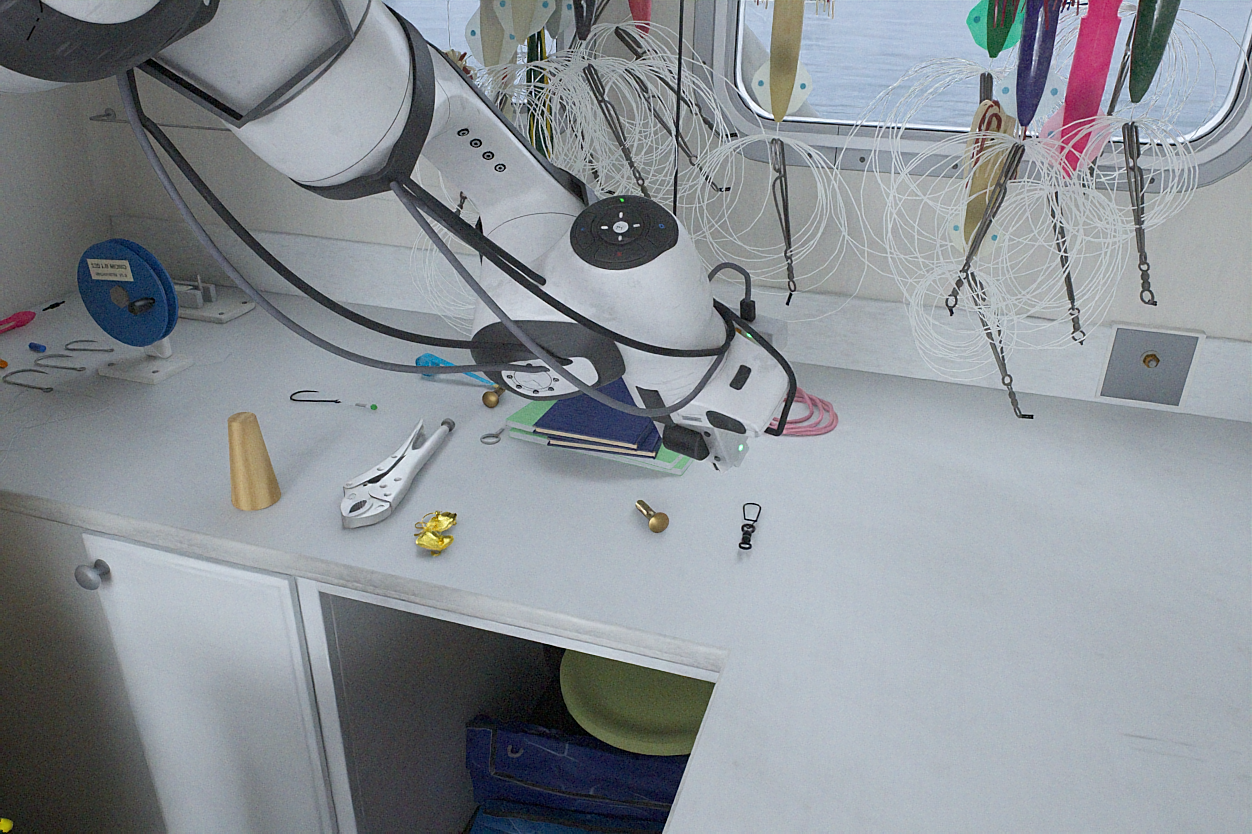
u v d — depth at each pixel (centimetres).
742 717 75.7
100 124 163.7
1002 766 71.5
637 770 132.2
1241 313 120.5
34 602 115.5
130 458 112.3
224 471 109.8
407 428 120.1
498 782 142.4
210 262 167.3
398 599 93.0
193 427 119.7
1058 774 70.8
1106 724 75.5
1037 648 83.6
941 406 127.7
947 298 102.1
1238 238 117.1
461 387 131.4
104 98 161.6
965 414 125.6
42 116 154.8
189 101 156.5
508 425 119.0
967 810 67.8
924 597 90.0
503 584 91.1
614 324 65.3
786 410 74.1
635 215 63.5
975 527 101.0
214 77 47.7
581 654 147.4
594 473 110.4
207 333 148.3
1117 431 121.6
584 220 63.8
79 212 164.3
